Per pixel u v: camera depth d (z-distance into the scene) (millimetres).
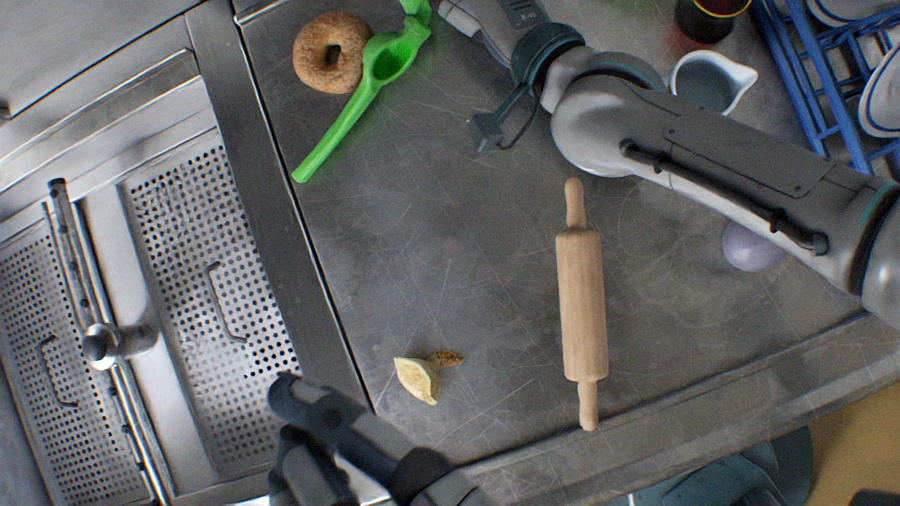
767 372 644
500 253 686
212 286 867
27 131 782
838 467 1440
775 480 1333
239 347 907
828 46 624
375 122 706
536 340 680
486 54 689
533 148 681
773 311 643
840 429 1441
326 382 715
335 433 219
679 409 657
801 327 638
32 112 781
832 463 1443
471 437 689
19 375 971
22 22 608
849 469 1435
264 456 902
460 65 693
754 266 603
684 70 639
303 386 231
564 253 639
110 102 758
